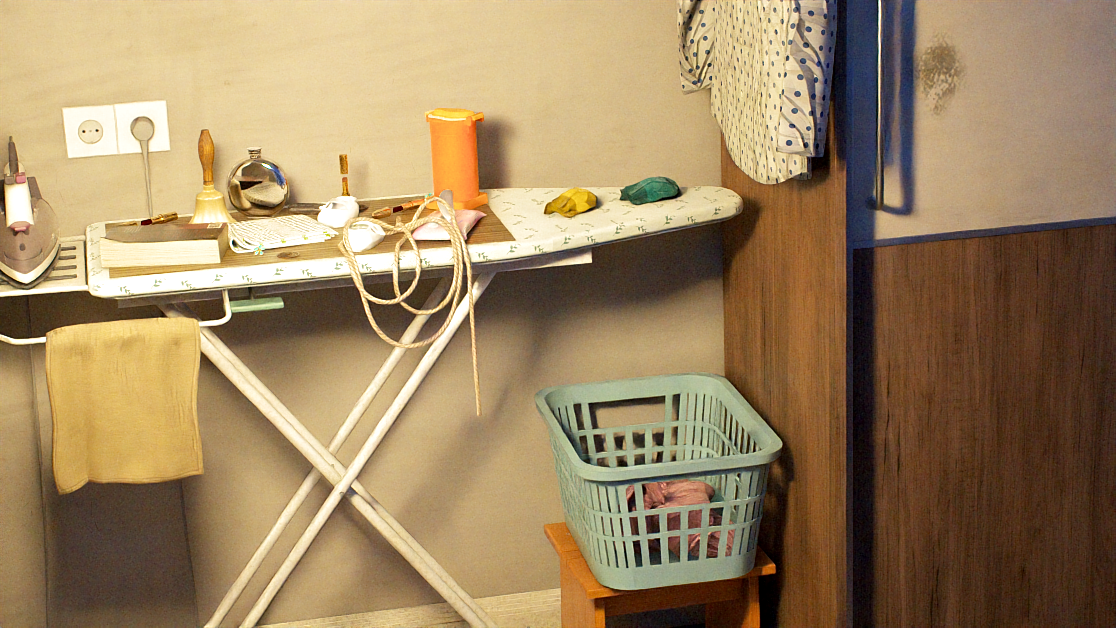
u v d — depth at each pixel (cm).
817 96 308.9
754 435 362.9
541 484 391.4
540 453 389.7
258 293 332.8
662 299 386.7
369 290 374.5
